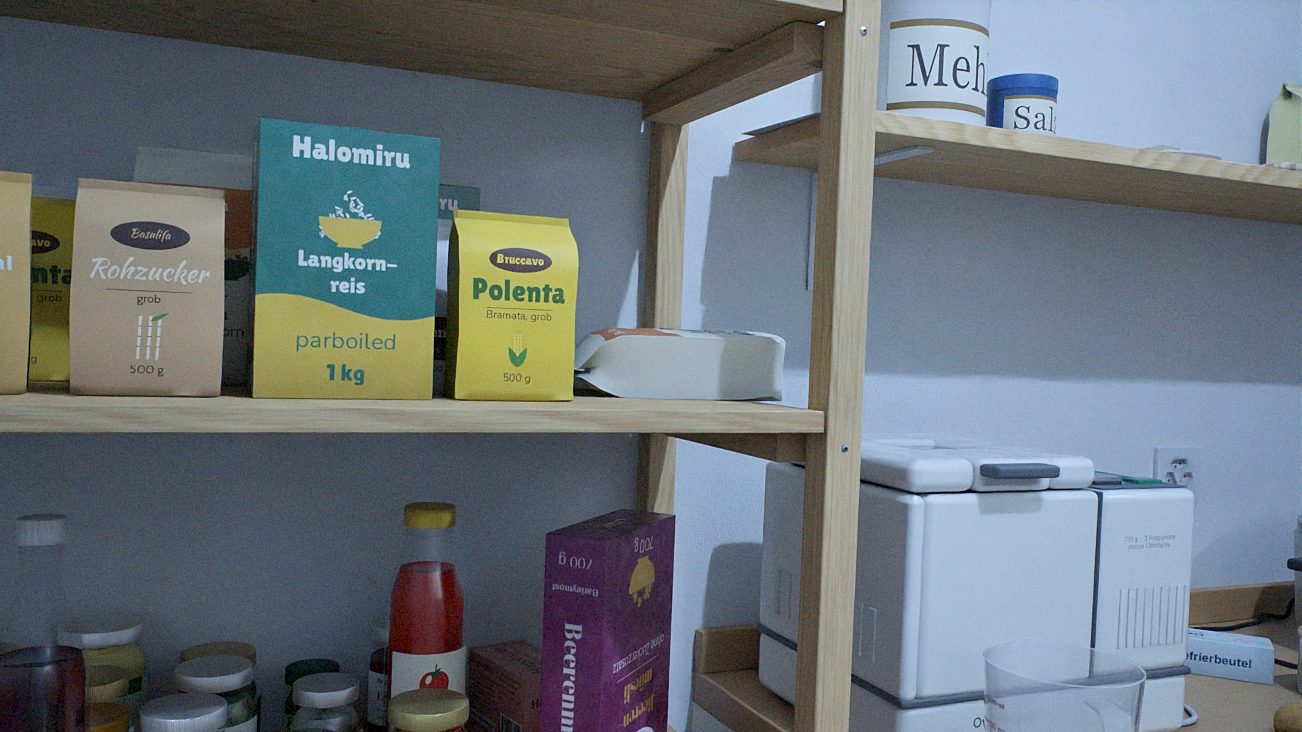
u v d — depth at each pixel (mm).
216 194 777
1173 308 1575
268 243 766
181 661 1001
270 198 766
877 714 995
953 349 1419
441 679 976
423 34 977
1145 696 1080
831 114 882
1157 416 1572
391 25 952
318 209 780
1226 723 1167
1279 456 1680
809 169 1319
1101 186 1361
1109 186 1359
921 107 1169
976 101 1185
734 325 1287
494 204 1164
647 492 1213
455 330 853
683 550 1273
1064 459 1033
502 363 841
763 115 1290
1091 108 1496
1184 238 1578
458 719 892
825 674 885
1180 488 1100
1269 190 1341
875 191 1359
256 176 773
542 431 780
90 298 725
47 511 1007
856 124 873
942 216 1402
